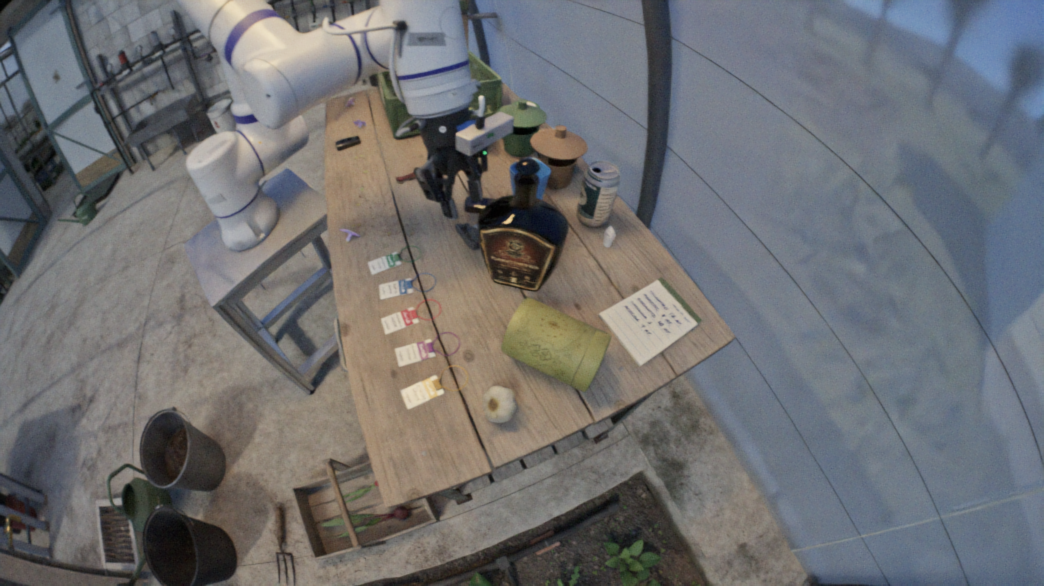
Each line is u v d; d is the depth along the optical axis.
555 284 0.595
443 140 0.462
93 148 1.724
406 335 0.516
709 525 0.941
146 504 0.609
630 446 1.150
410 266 0.599
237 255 0.782
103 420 0.827
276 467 0.971
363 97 1.027
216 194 0.664
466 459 0.409
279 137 0.761
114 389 0.946
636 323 0.546
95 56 1.242
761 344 0.879
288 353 1.268
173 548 0.568
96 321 1.136
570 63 1.192
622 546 0.992
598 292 0.589
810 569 0.731
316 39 0.341
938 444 0.325
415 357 0.492
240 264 0.764
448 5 0.353
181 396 1.044
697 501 1.002
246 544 0.755
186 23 1.734
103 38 1.205
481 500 1.009
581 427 0.446
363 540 0.865
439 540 0.909
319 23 2.262
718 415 1.165
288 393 1.161
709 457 1.107
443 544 0.901
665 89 0.766
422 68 0.386
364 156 0.804
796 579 0.745
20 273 1.100
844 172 0.437
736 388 1.043
